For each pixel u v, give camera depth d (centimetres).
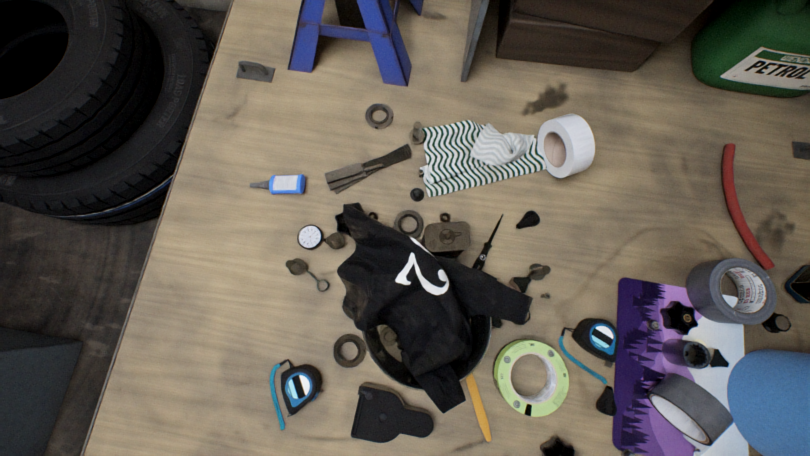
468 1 75.6
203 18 105.8
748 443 55.8
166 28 81.8
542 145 65.0
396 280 51.6
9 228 90.8
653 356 58.6
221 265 62.5
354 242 63.4
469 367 52.6
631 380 57.7
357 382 58.0
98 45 65.1
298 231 63.9
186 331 59.9
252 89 70.7
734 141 68.0
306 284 61.7
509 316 53.9
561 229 63.9
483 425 56.1
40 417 76.6
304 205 65.0
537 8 60.9
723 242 63.4
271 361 58.7
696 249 63.1
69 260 88.9
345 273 55.6
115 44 66.7
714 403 48.5
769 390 51.1
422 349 51.1
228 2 102.7
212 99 70.2
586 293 61.3
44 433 78.1
